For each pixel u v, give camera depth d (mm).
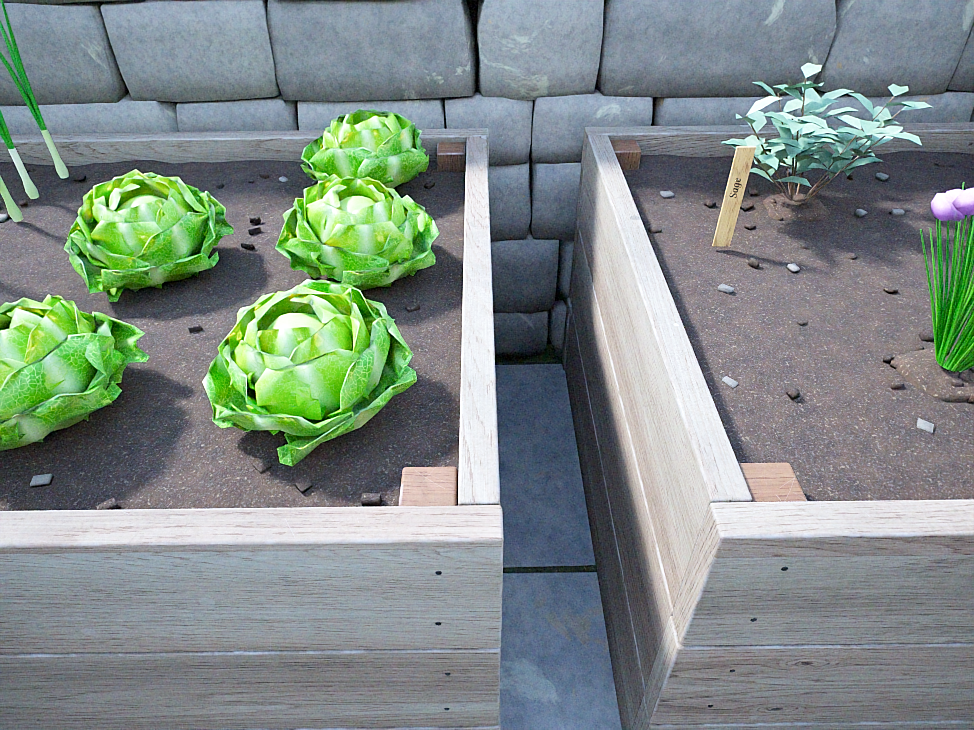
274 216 929
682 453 567
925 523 479
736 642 572
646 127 1059
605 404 916
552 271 1262
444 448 589
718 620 547
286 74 1029
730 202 804
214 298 769
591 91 1056
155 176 804
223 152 1055
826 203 933
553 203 1168
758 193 965
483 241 791
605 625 936
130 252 742
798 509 490
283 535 477
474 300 698
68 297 775
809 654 587
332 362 552
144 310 754
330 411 586
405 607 530
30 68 1015
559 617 951
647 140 1048
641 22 982
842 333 714
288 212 771
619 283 815
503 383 1333
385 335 588
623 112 1069
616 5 968
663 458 627
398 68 1022
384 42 999
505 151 1110
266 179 1010
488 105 1064
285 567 493
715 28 987
